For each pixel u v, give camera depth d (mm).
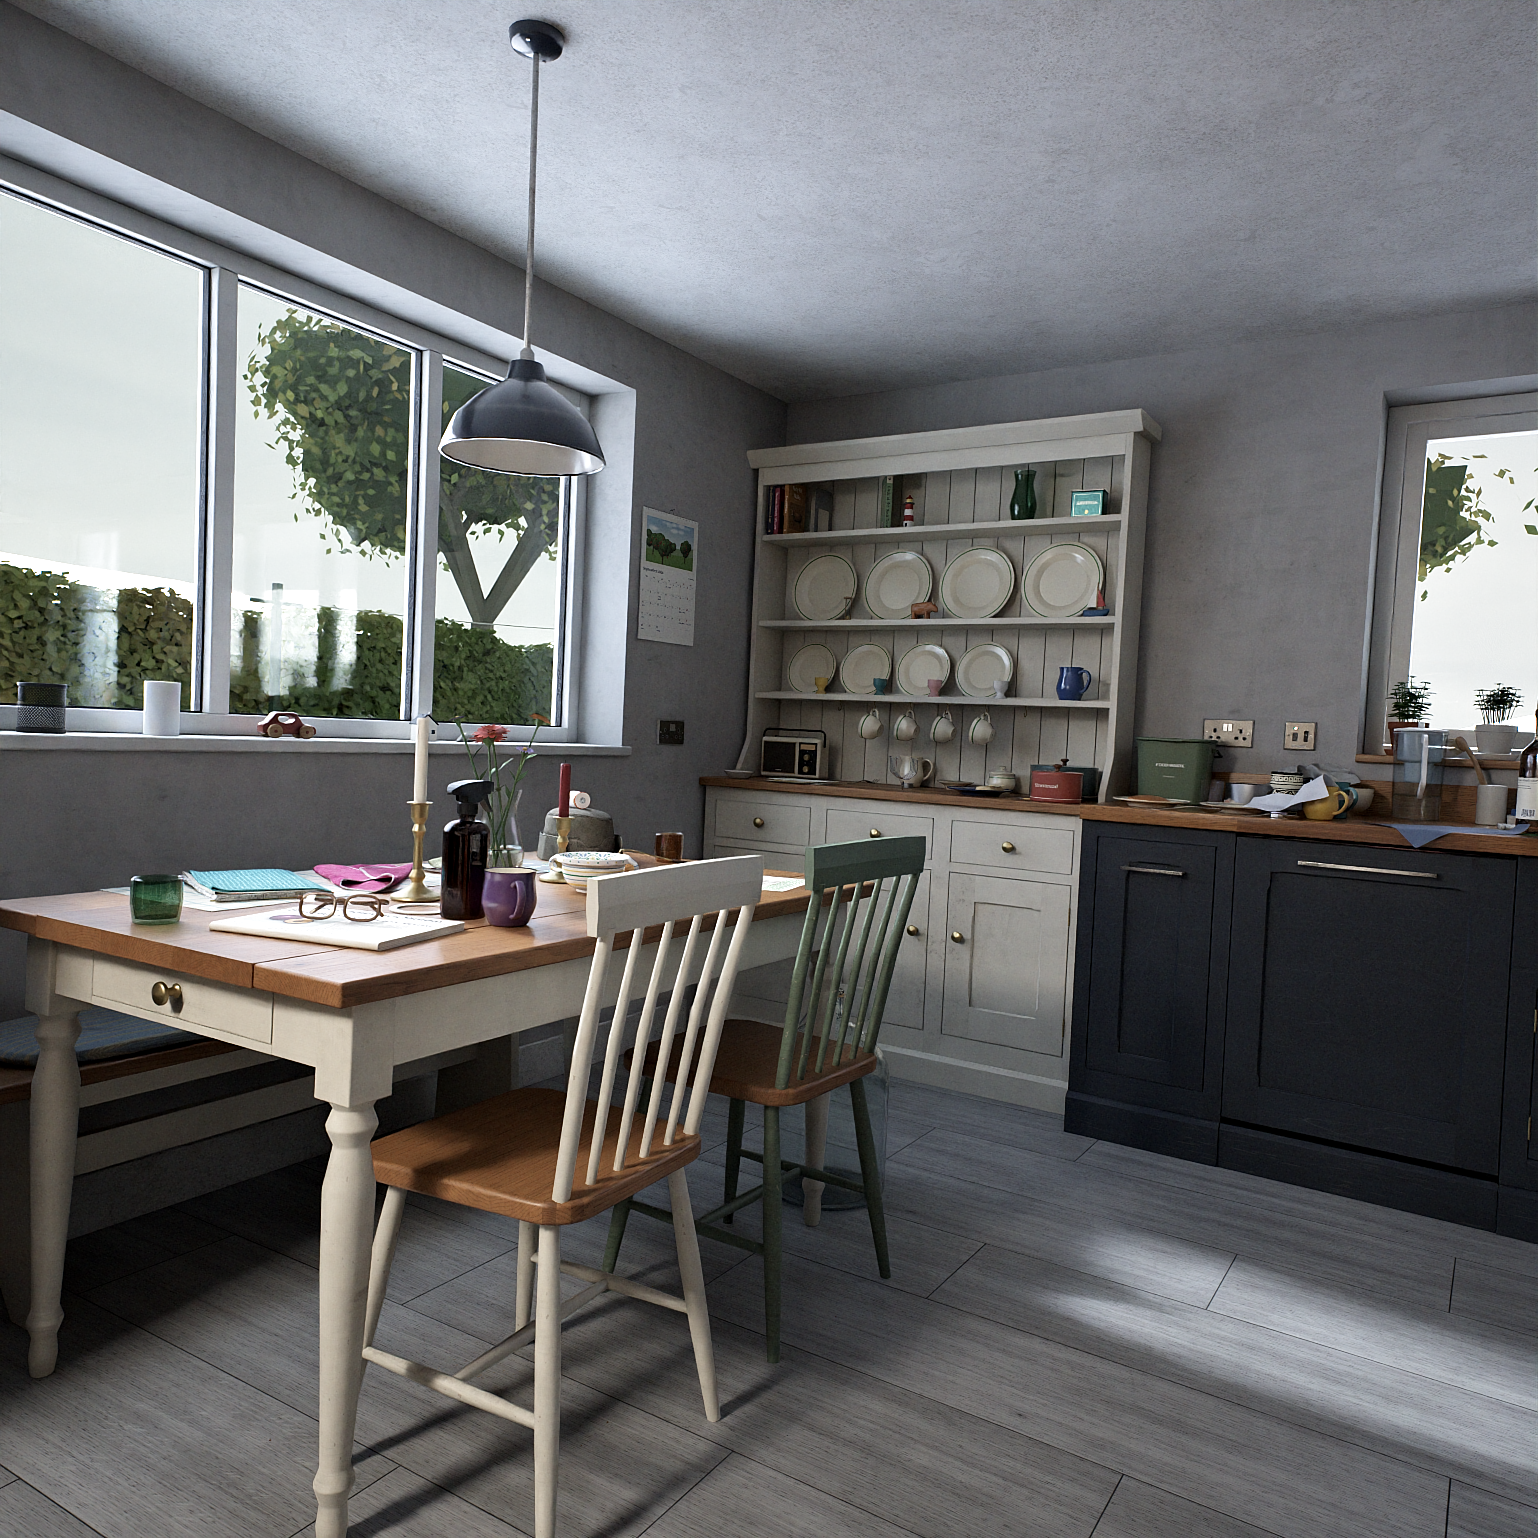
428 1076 3129
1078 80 2230
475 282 3128
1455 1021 2809
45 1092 1869
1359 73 2183
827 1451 1785
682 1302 1852
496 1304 2176
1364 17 2022
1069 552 3834
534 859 2719
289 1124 2780
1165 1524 1667
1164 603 3726
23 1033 2119
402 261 2928
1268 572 3565
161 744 2459
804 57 2192
